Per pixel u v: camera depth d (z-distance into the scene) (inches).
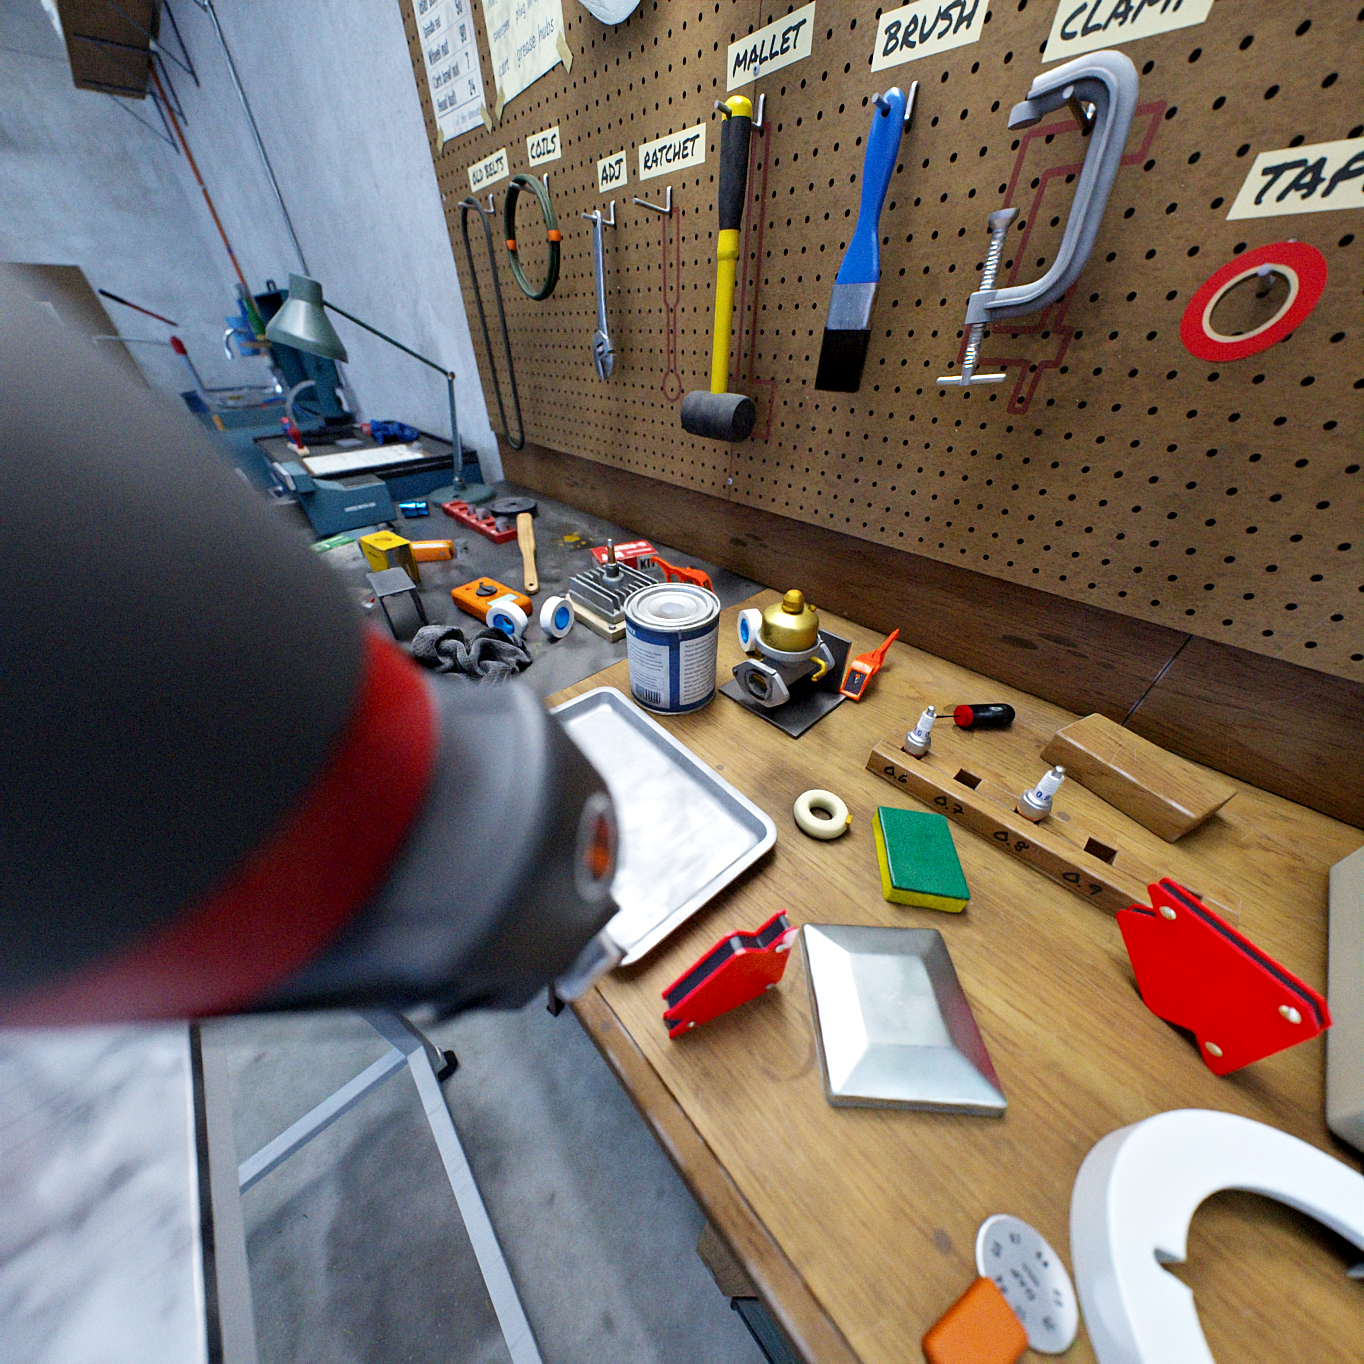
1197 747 19.37
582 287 32.71
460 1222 33.66
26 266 119.34
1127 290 15.25
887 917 14.76
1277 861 16.08
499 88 30.73
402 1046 33.78
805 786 18.91
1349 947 12.79
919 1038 11.59
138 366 138.21
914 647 26.68
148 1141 10.31
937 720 21.87
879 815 16.71
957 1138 10.79
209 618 2.26
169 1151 10.18
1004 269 17.12
